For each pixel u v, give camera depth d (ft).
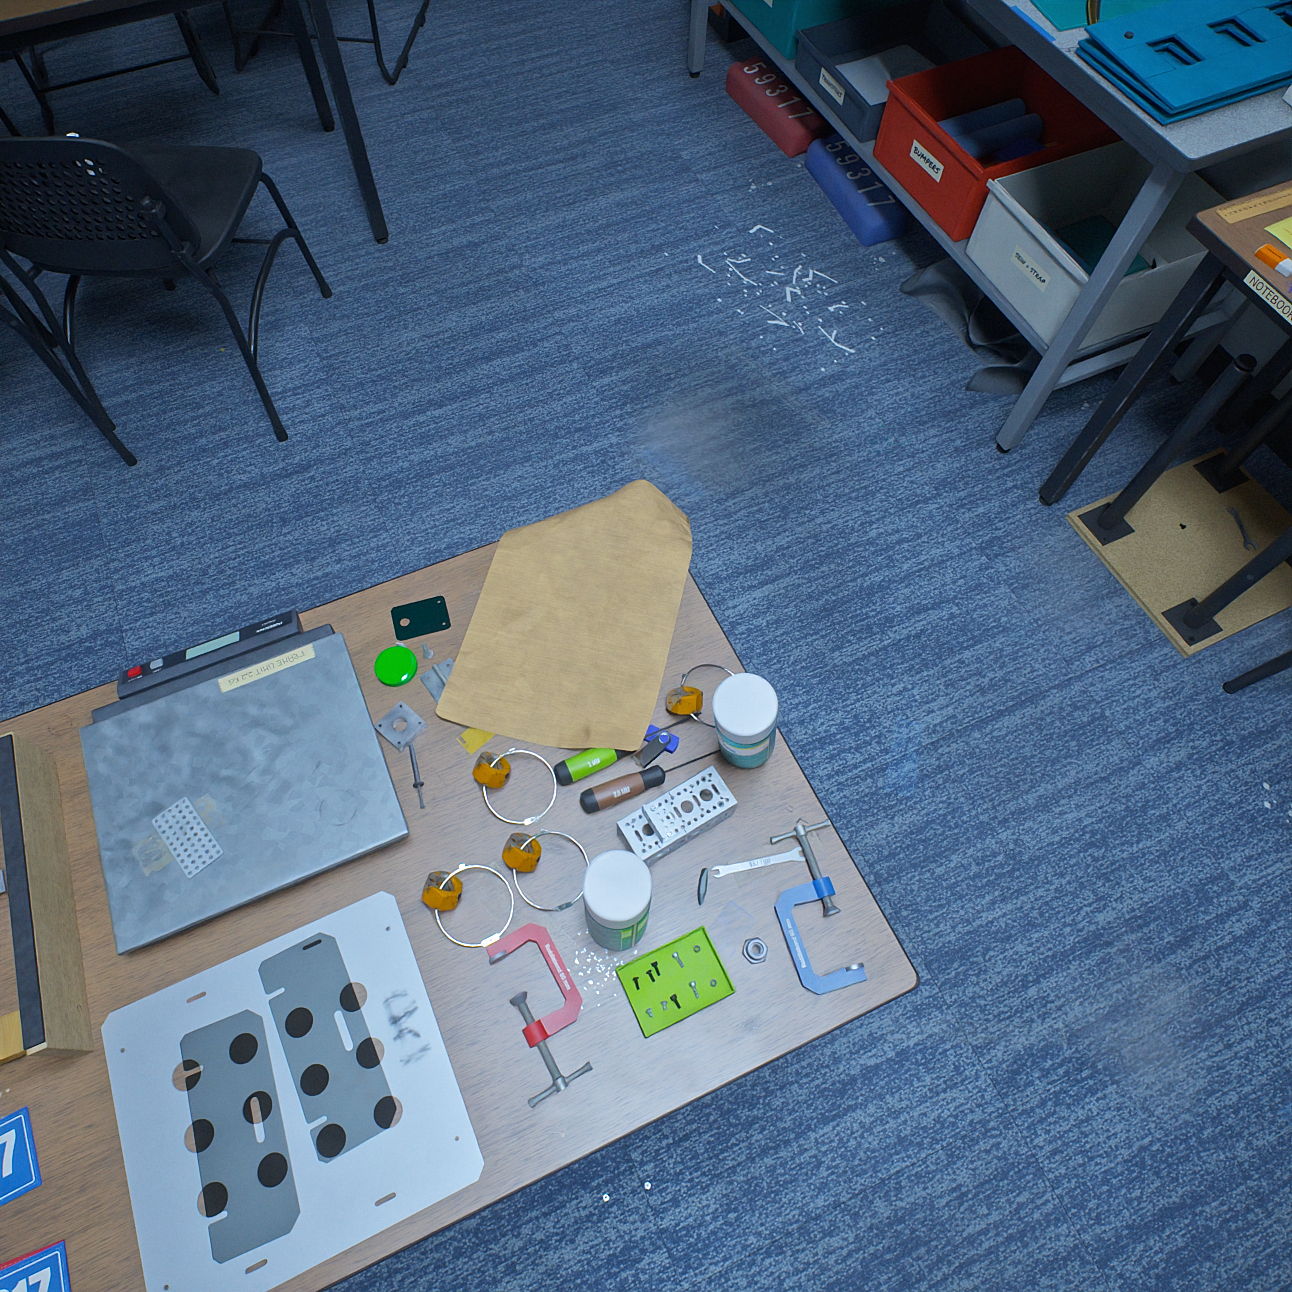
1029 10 5.211
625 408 7.225
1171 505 6.644
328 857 2.970
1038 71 7.206
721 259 8.038
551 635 3.517
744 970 2.928
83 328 7.715
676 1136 4.805
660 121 8.999
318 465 6.985
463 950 2.969
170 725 3.199
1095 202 6.973
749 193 8.462
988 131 7.206
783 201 8.403
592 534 3.737
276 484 6.902
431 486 6.877
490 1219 4.639
